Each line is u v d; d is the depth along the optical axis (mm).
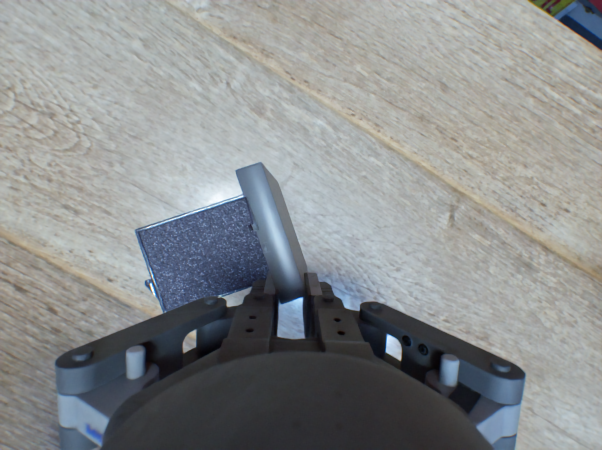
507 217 278
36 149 245
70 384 88
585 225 284
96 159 248
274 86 262
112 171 249
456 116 276
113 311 247
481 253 275
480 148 277
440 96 275
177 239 241
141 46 253
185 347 251
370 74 270
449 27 277
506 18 282
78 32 249
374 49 270
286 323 259
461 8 278
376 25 271
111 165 249
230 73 259
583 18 396
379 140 269
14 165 243
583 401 280
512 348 275
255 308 117
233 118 258
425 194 272
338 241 264
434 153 273
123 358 97
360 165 267
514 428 94
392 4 273
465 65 277
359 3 270
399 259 268
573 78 286
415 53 274
